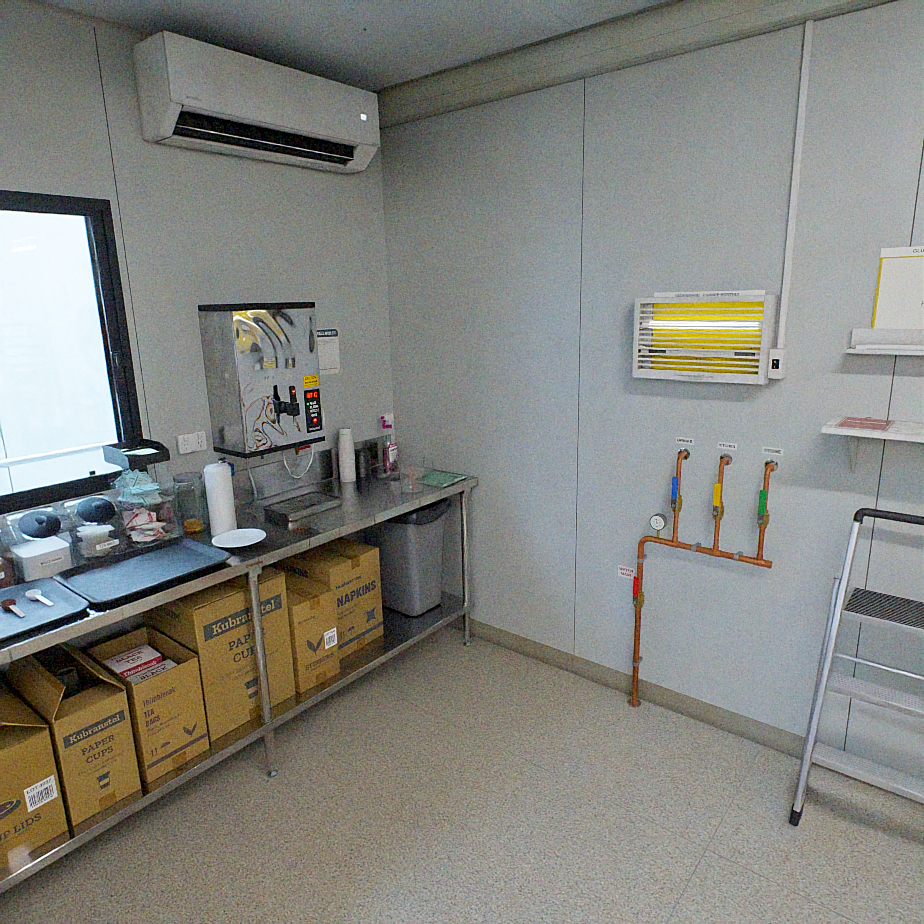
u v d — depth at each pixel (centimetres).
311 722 282.9
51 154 216.4
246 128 253.4
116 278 236.8
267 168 278.3
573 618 307.8
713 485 253.7
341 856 214.4
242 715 243.6
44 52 211.2
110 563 224.4
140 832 226.2
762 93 217.4
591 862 209.8
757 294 228.4
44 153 214.9
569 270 274.0
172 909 197.1
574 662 312.5
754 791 237.8
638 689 293.1
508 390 305.6
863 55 198.8
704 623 267.3
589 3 220.1
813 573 237.1
